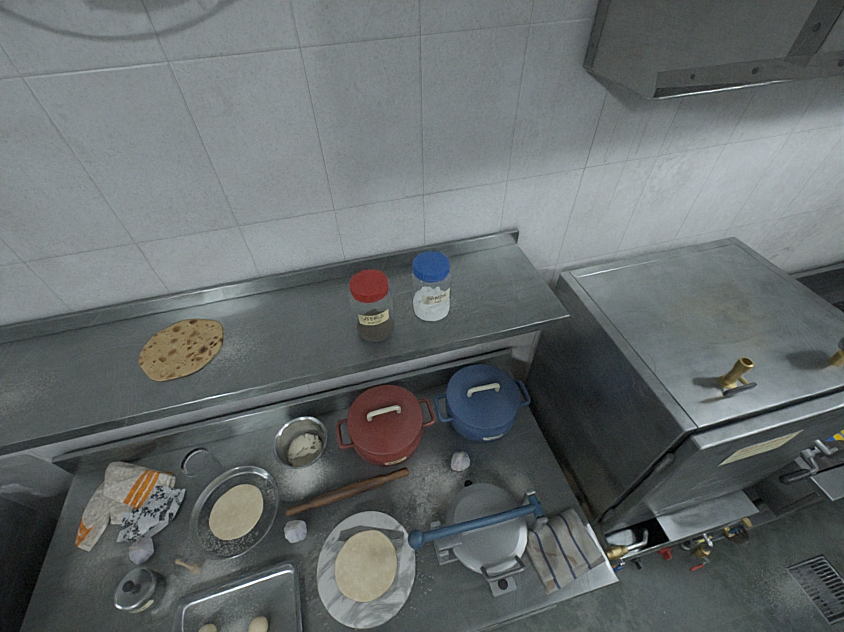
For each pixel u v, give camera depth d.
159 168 0.695
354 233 0.893
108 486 1.123
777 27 0.438
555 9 0.678
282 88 0.657
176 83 0.616
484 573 0.916
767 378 0.826
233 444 1.255
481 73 0.721
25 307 0.815
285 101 0.672
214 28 0.581
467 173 0.859
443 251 0.981
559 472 1.158
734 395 0.801
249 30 0.593
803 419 0.777
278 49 0.618
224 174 0.730
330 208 0.834
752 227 1.261
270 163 0.738
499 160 0.857
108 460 1.194
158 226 0.767
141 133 0.651
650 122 0.887
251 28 0.592
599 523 1.176
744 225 1.243
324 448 1.166
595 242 1.121
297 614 0.927
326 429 1.280
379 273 0.755
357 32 0.629
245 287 0.904
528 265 0.963
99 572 1.022
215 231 0.805
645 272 1.070
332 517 1.094
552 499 1.107
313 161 0.755
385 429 1.141
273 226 0.830
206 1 0.558
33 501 1.311
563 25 0.699
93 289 0.826
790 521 1.801
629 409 0.904
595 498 1.142
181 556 1.041
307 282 0.940
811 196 1.226
